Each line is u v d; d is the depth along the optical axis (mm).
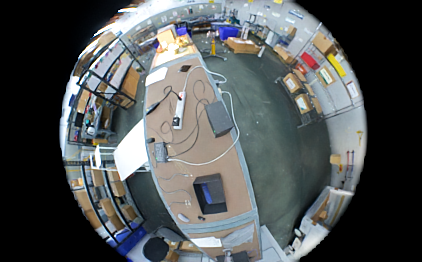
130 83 1468
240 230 369
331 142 1234
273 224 949
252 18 1733
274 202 1127
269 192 1195
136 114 1567
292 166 1273
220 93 636
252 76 1707
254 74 1726
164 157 488
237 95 1586
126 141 681
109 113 1333
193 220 414
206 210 382
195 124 558
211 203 449
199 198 401
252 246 282
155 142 538
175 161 512
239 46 1663
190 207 443
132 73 1473
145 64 2051
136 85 1768
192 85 623
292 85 1216
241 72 1730
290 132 1423
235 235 350
